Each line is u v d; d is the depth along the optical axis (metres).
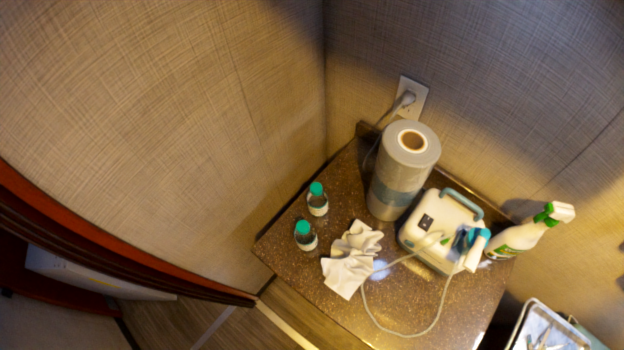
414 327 0.490
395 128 0.438
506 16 0.267
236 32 0.366
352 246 0.555
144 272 0.457
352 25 0.482
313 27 0.510
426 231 0.491
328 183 0.674
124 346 0.999
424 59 0.439
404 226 0.521
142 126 0.324
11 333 0.299
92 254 0.306
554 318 0.397
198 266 0.671
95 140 0.260
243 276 0.993
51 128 0.187
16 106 0.126
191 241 0.587
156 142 0.363
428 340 0.472
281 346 1.197
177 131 0.390
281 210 0.950
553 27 0.220
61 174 0.227
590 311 0.486
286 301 1.323
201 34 0.317
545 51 0.258
